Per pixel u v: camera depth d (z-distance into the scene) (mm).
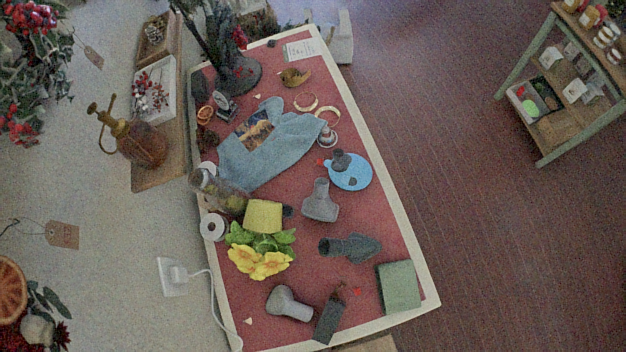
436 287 1151
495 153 1372
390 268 548
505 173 1318
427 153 1431
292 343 524
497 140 1401
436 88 1591
